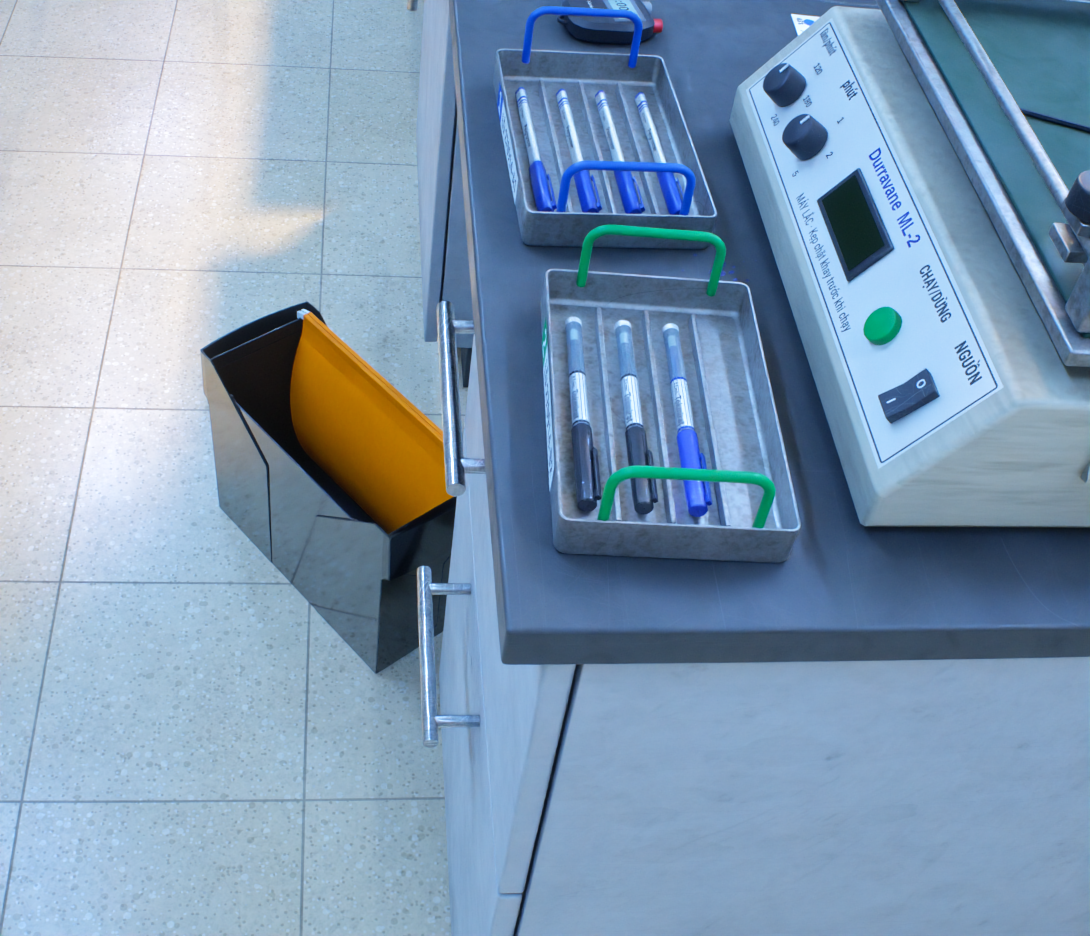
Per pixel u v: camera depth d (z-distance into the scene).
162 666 1.558
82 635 1.573
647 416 0.771
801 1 1.154
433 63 1.755
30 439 1.769
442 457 1.510
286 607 1.638
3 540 1.652
